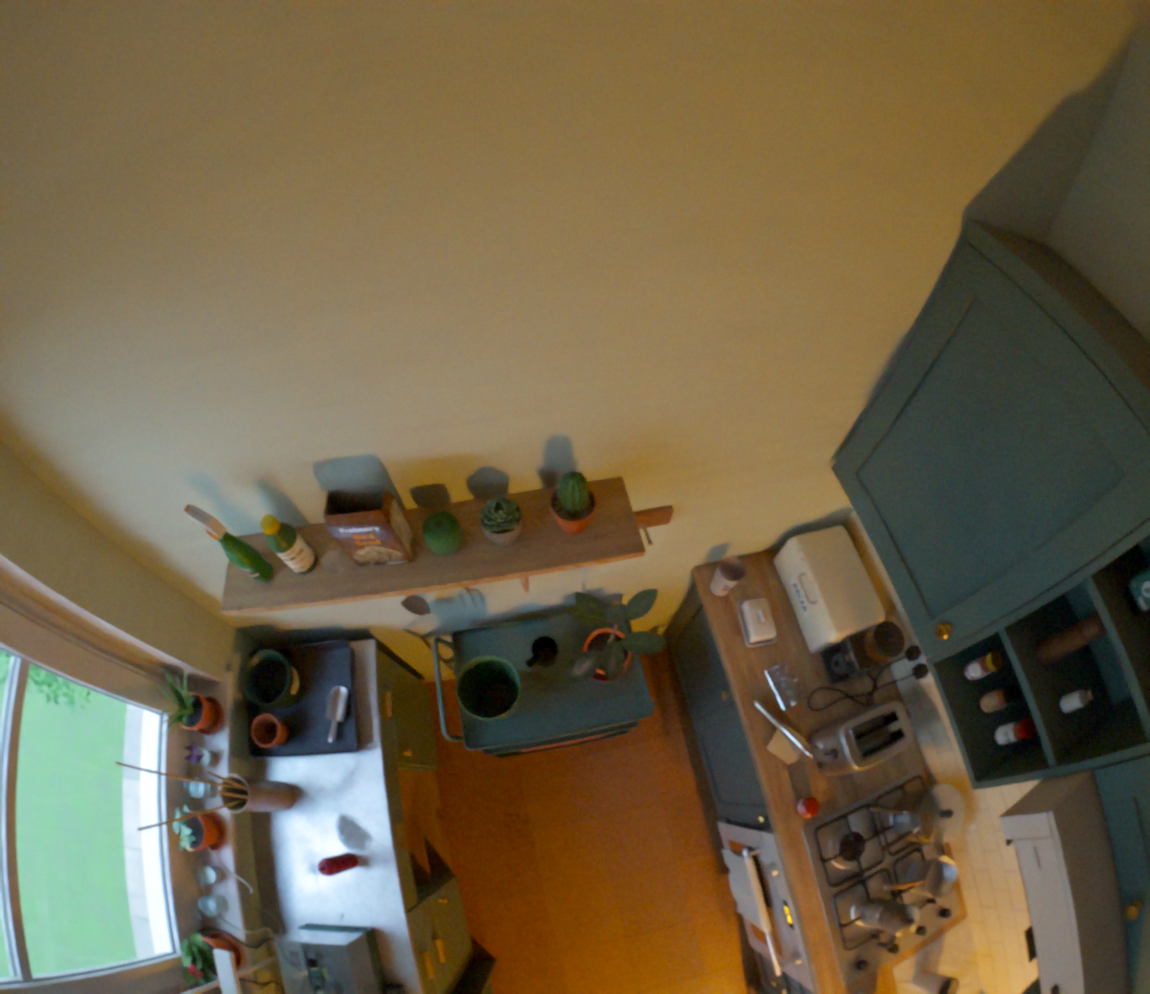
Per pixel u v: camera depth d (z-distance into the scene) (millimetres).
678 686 2171
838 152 489
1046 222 587
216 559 945
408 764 1455
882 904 814
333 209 442
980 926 738
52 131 201
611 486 1012
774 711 1282
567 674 1270
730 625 1448
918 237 619
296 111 335
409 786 1519
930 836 858
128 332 451
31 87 145
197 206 371
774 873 1051
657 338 728
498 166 456
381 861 1010
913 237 619
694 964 1370
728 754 1544
